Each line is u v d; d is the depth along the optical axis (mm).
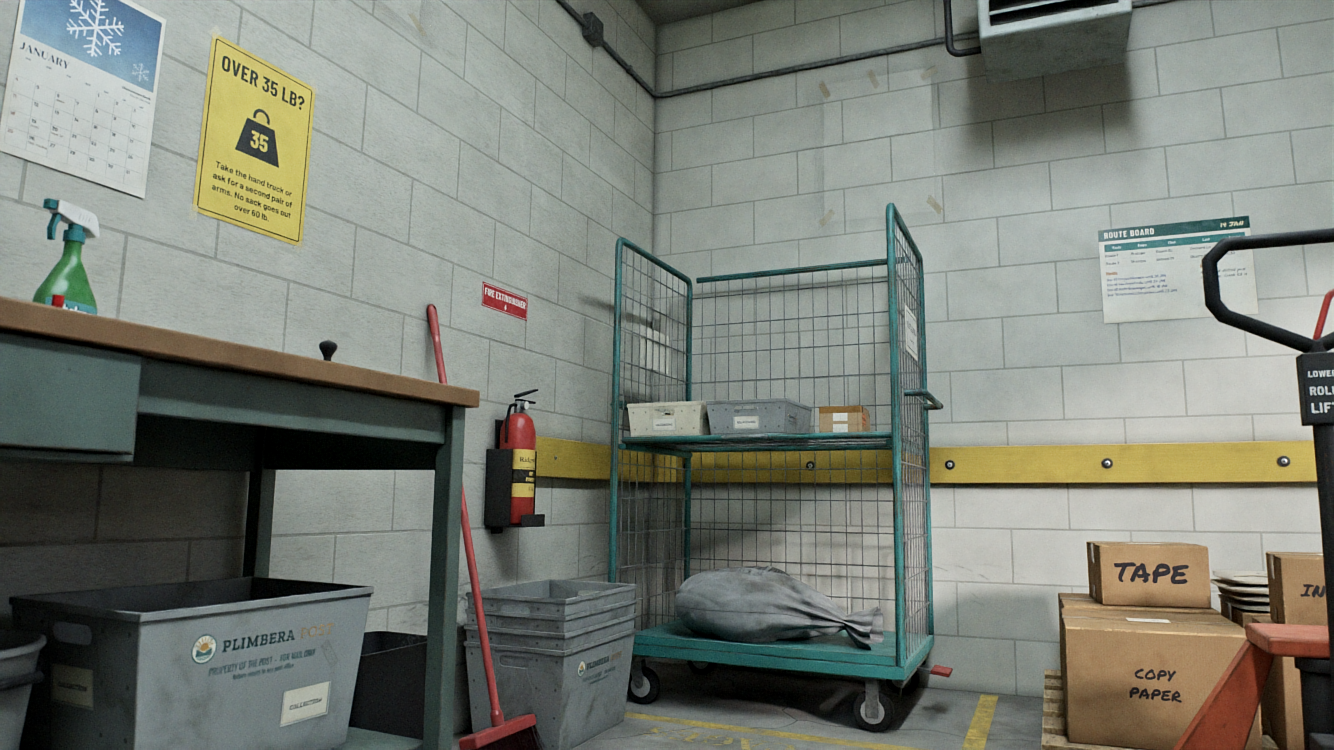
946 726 2632
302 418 1314
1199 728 1656
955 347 3305
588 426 3305
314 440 1777
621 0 3752
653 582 3704
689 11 3965
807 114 3700
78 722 1221
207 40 1832
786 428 2841
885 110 3554
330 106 2159
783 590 2931
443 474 1616
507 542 2778
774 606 2886
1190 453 2886
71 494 1528
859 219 3538
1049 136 3261
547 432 3033
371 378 1407
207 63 1830
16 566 1433
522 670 2344
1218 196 2985
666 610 3661
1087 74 3231
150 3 1709
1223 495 2857
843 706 2891
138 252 1670
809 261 3605
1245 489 2832
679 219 3896
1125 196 3117
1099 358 3082
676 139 3960
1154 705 1958
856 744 2431
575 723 2372
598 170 3480
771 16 3840
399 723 1917
